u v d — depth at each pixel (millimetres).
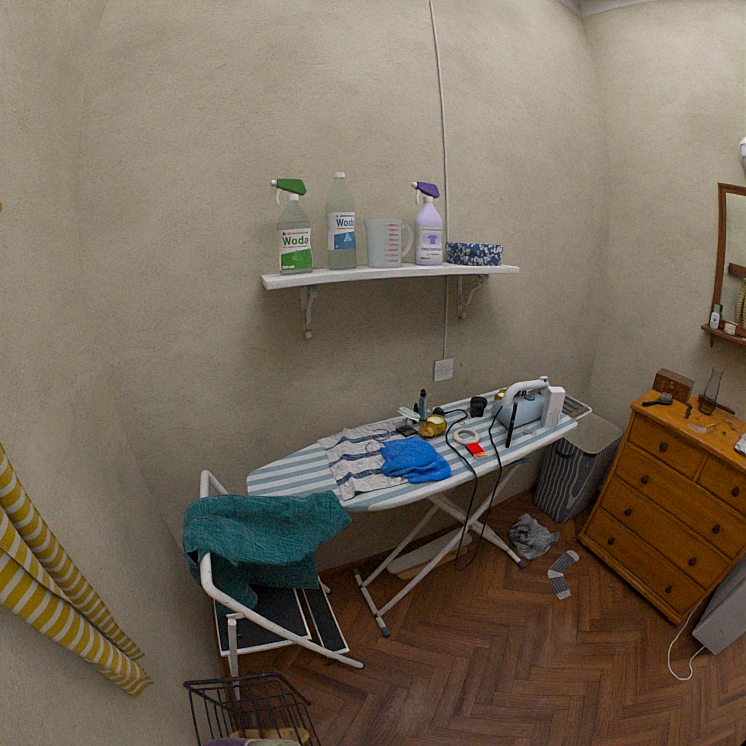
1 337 323
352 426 1177
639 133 992
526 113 991
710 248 857
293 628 784
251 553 673
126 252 716
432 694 809
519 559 1374
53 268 511
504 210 1109
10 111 208
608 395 1617
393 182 930
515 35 830
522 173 1082
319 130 794
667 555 854
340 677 906
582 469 1389
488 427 1068
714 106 510
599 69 993
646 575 940
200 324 869
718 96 455
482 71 867
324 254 937
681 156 828
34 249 422
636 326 1376
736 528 551
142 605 587
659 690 450
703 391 1016
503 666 873
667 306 1169
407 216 986
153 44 490
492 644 987
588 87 1043
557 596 1138
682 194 910
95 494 582
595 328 1589
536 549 1420
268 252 875
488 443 984
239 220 813
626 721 403
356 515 1347
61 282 554
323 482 860
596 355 1672
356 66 741
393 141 879
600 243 1394
